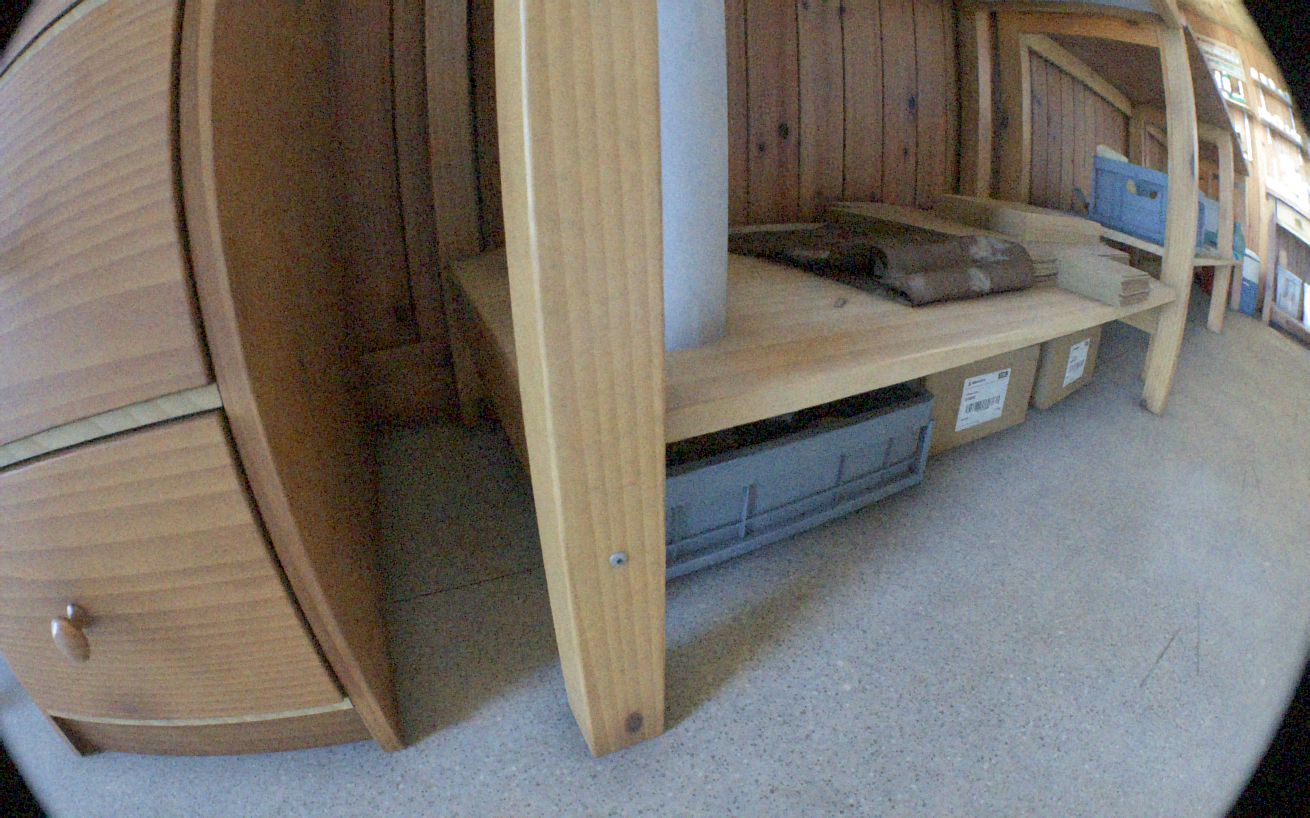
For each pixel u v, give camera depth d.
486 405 0.803
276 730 0.303
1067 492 0.580
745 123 0.873
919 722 0.341
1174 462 0.598
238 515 0.230
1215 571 0.373
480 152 0.732
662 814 0.299
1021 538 0.517
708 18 0.286
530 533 0.583
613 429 0.247
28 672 0.166
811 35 0.853
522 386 0.272
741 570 0.521
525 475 0.688
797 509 0.555
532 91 0.181
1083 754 0.264
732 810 0.298
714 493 0.480
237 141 0.211
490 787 0.315
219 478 0.220
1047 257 0.549
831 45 0.875
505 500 0.639
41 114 0.108
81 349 0.165
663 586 0.297
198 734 0.275
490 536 0.578
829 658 0.413
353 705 0.305
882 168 1.025
